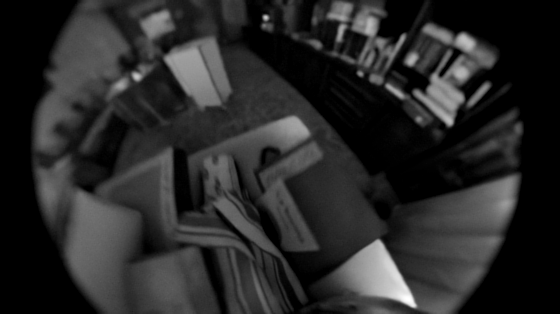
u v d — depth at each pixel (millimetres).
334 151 1207
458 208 324
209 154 369
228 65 2494
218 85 1313
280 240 168
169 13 2294
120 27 1712
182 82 1224
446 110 362
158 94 1185
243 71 2243
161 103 1261
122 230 92
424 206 547
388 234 598
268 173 218
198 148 1251
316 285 133
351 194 162
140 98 1003
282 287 132
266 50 2120
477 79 222
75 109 741
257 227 172
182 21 2699
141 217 135
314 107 1578
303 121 1437
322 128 1376
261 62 2484
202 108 1549
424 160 630
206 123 1458
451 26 259
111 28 1412
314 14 1105
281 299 120
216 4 2759
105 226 72
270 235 191
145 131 1339
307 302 114
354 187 164
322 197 175
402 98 569
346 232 143
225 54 3044
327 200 170
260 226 181
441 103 373
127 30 1907
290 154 220
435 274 172
